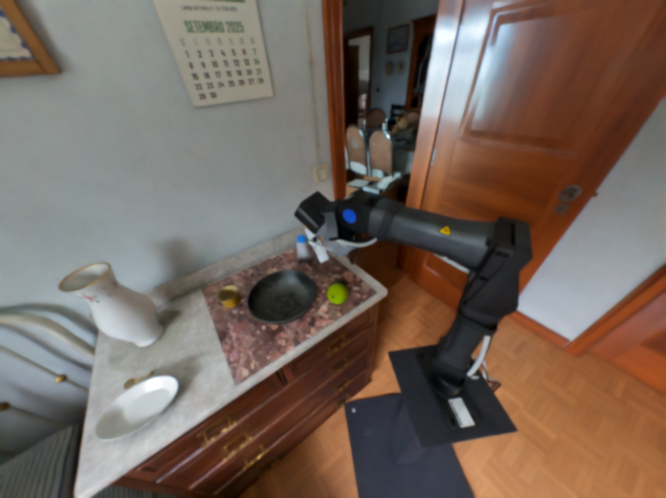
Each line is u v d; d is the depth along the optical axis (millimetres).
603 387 1246
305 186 936
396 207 359
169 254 761
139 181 622
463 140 1171
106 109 524
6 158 478
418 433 509
